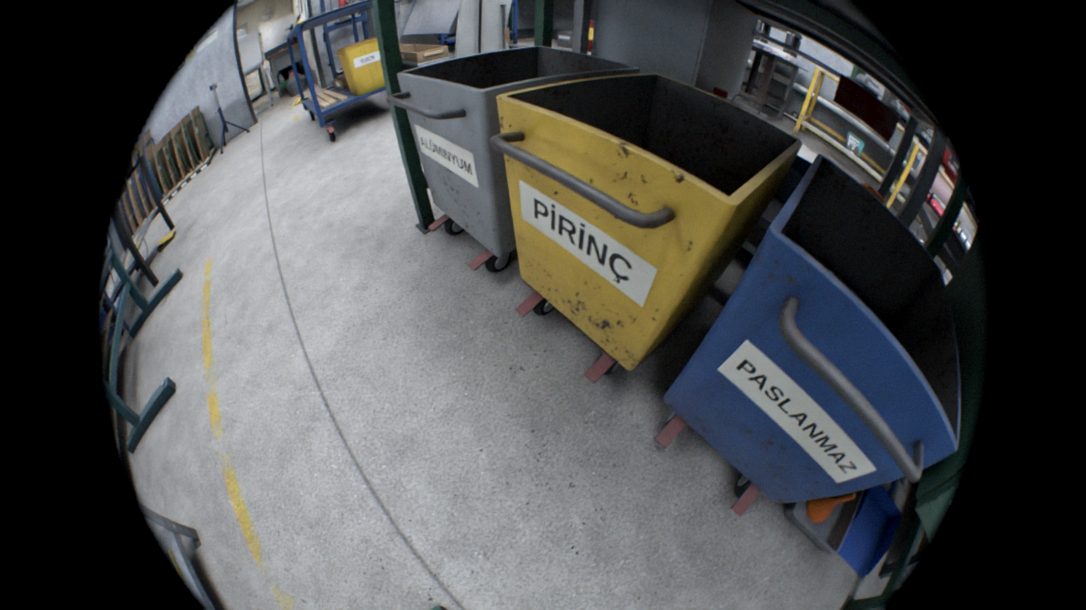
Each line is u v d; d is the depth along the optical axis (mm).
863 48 190
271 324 745
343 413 622
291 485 511
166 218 1043
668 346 747
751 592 411
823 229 477
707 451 601
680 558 477
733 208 256
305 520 474
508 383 685
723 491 549
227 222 1071
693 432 626
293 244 941
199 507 402
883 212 347
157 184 1280
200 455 489
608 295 496
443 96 482
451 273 860
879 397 199
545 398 668
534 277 661
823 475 308
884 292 409
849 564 381
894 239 348
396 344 729
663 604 424
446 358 714
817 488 327
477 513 530
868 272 427
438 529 506
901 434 179
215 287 826
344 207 1053
